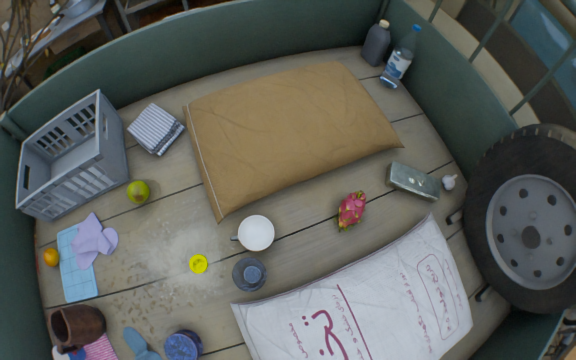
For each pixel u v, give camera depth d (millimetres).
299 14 778
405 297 485
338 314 480
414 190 717
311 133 644
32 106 543
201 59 818
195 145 699
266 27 792
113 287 587
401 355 428
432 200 728
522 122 506
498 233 533
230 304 557
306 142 638
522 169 401
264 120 646
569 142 243
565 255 275
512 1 296
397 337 447
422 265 521
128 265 619
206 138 658
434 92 796
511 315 541
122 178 686
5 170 488
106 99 678
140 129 720
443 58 678
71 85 602
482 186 557
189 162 757
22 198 491
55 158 718
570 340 599
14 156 552
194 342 507
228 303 603
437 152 826
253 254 659
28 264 514
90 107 739
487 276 586
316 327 467
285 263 654
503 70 509
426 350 432
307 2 733
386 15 837
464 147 744
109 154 611
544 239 349
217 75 913
